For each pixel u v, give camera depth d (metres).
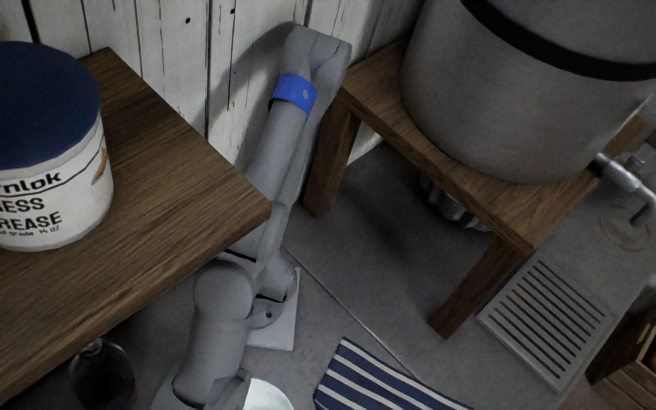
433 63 0.762
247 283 0.601
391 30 0.923
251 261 0.608
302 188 1.112
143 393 0.875
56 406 0.841
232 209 0.449
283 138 0.606
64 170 0.347
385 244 1.117
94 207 0.397
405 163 1.245
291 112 0.609
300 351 0.962
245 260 0.607
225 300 0.606
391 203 1.176
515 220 0.776
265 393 0.874
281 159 0.606
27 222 0.366
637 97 0.703
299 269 1.032
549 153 0.759
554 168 0.790
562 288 1.123
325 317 1.006
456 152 0.802
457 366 1.004
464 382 0.990
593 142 0.762
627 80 0.657
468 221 1.115
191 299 0.975
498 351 1.036
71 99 0.350
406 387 0.962
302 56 0.634
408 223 1.156
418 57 0.797
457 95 0.746
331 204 1.119
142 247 0.416
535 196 0.808
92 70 0.500
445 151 0.814
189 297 0.976
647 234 1.271
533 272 1.130
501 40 0.660
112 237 0.415
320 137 0.965
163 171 0.456
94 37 0.503
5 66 0.354
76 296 0.386
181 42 0.588
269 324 0.959
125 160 0.455
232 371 0.665
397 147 0.840
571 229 1.235
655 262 1.230
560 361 1.032
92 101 0.354
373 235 1.123
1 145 0.323
